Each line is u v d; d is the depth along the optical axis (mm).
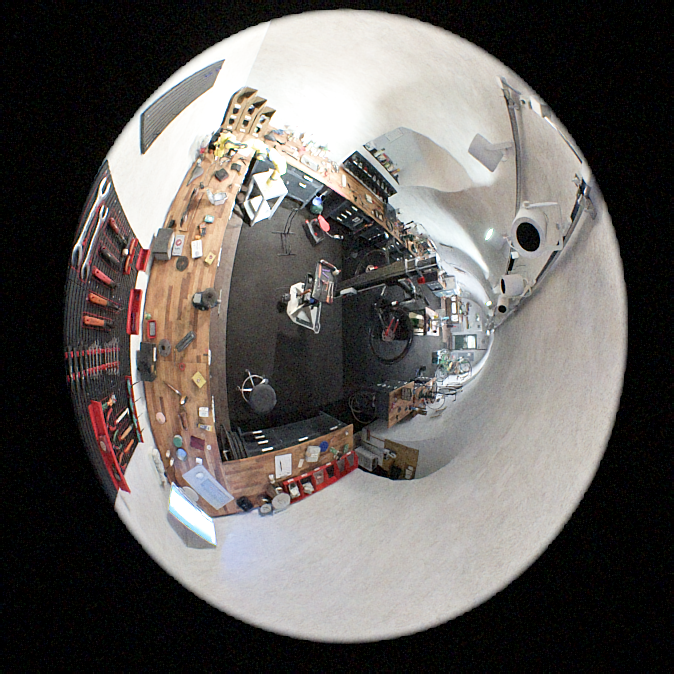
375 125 1443
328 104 1197
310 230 2797
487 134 431
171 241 833
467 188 1497
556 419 211
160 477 466
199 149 782
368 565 425
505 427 711
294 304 2714
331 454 2041
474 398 2710
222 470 1063
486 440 912
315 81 787
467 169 1132
